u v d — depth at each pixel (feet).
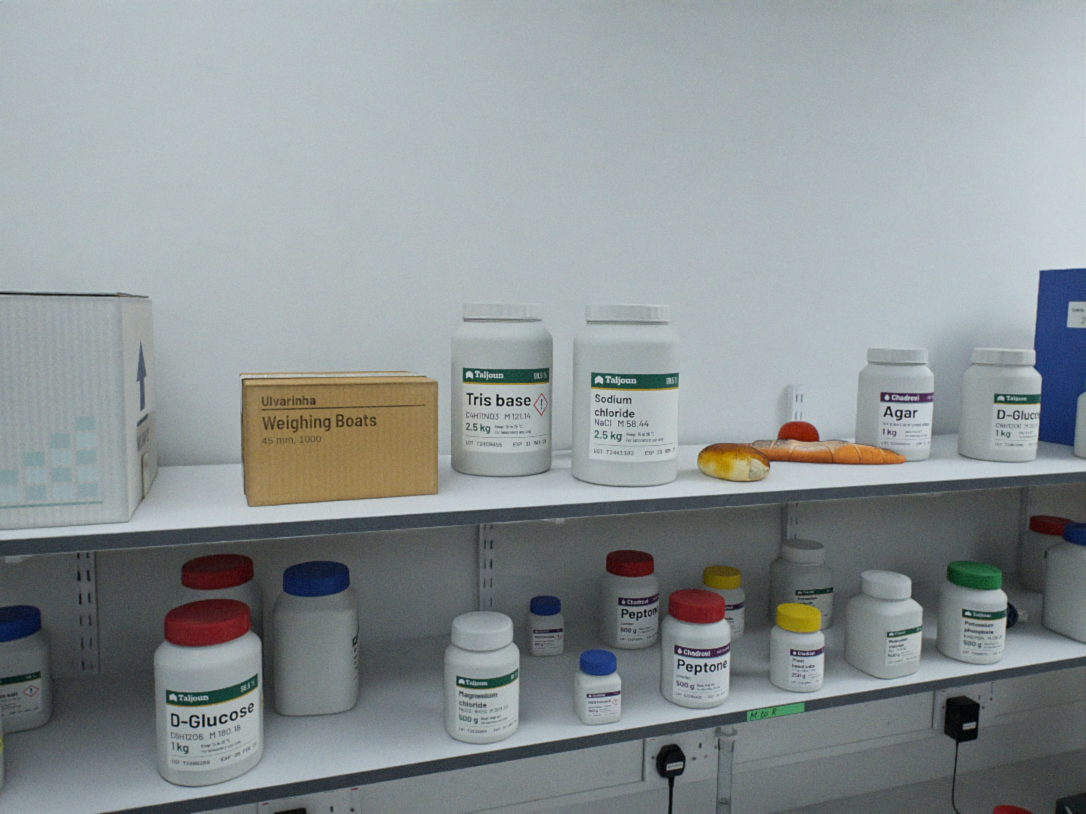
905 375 4.222
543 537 4.556
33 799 2.862
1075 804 5.096
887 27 4.932
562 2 4.287
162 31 3.717
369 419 3.214
